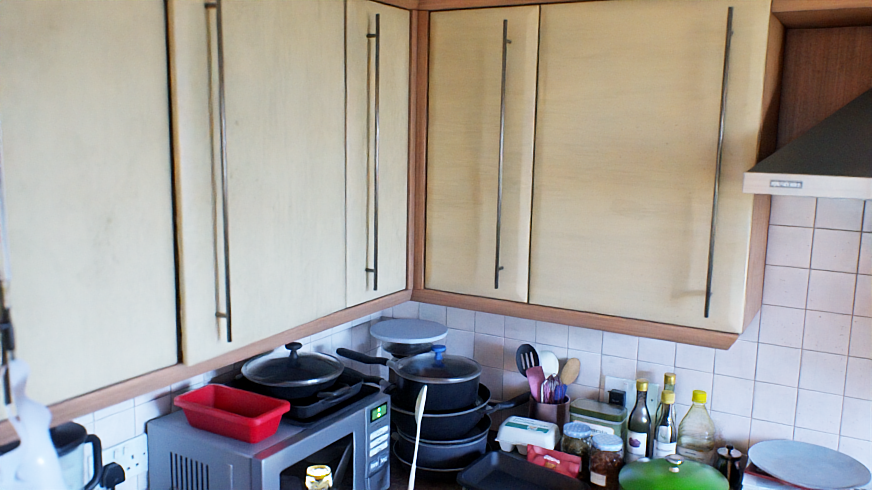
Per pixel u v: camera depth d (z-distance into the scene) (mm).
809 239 1819
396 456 2134
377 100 1753
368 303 1870
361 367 2414
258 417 1546
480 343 2313
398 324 2322
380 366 2510
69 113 1128
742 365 1934
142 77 1232
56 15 1095
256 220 1473
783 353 1881
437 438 1953
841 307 1803
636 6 1652
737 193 1595
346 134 1731
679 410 2030
